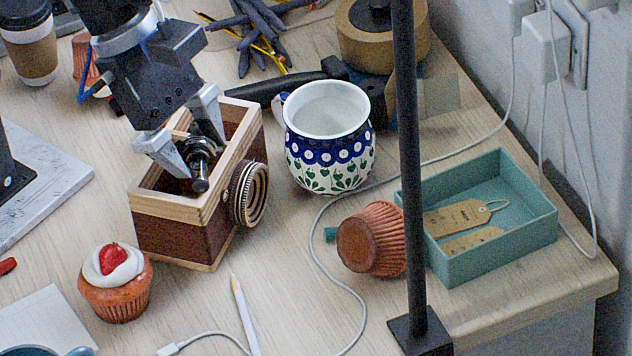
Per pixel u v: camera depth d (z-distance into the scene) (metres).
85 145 1.761
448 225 1.628
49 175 1.711
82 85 1.501
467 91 1.784
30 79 1.827
